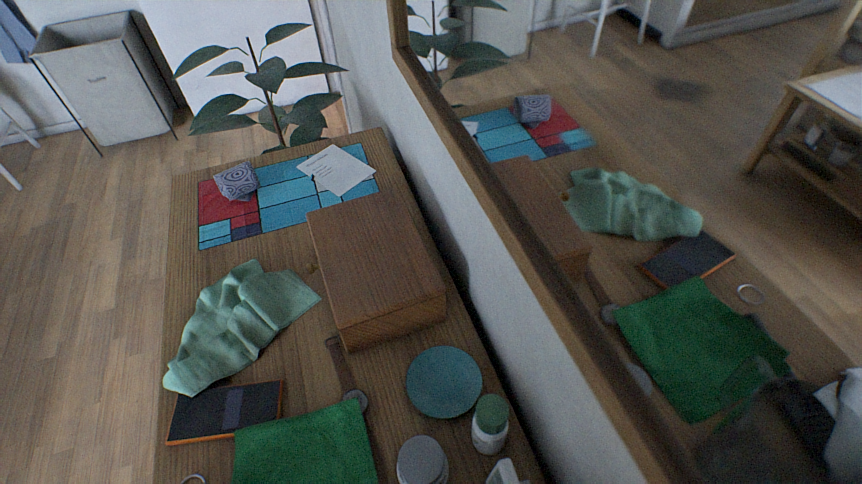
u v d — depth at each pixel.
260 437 0.619
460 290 0.833
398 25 0.656
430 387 0.659
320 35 2.586
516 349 0.605
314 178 0.981
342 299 0.666
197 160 2.476
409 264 0.702
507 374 0.682
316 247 0.736
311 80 2.707
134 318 1.823
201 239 0.885
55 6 2.305
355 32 1.194
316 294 0.783
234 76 2.565
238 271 0.802
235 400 0.659
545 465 0.623
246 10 2.345
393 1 0.630
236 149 2.521
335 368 0.691
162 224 2.166
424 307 0.685
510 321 0.597
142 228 2.156
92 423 1.551
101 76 2.265
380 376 0.681
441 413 0.628
